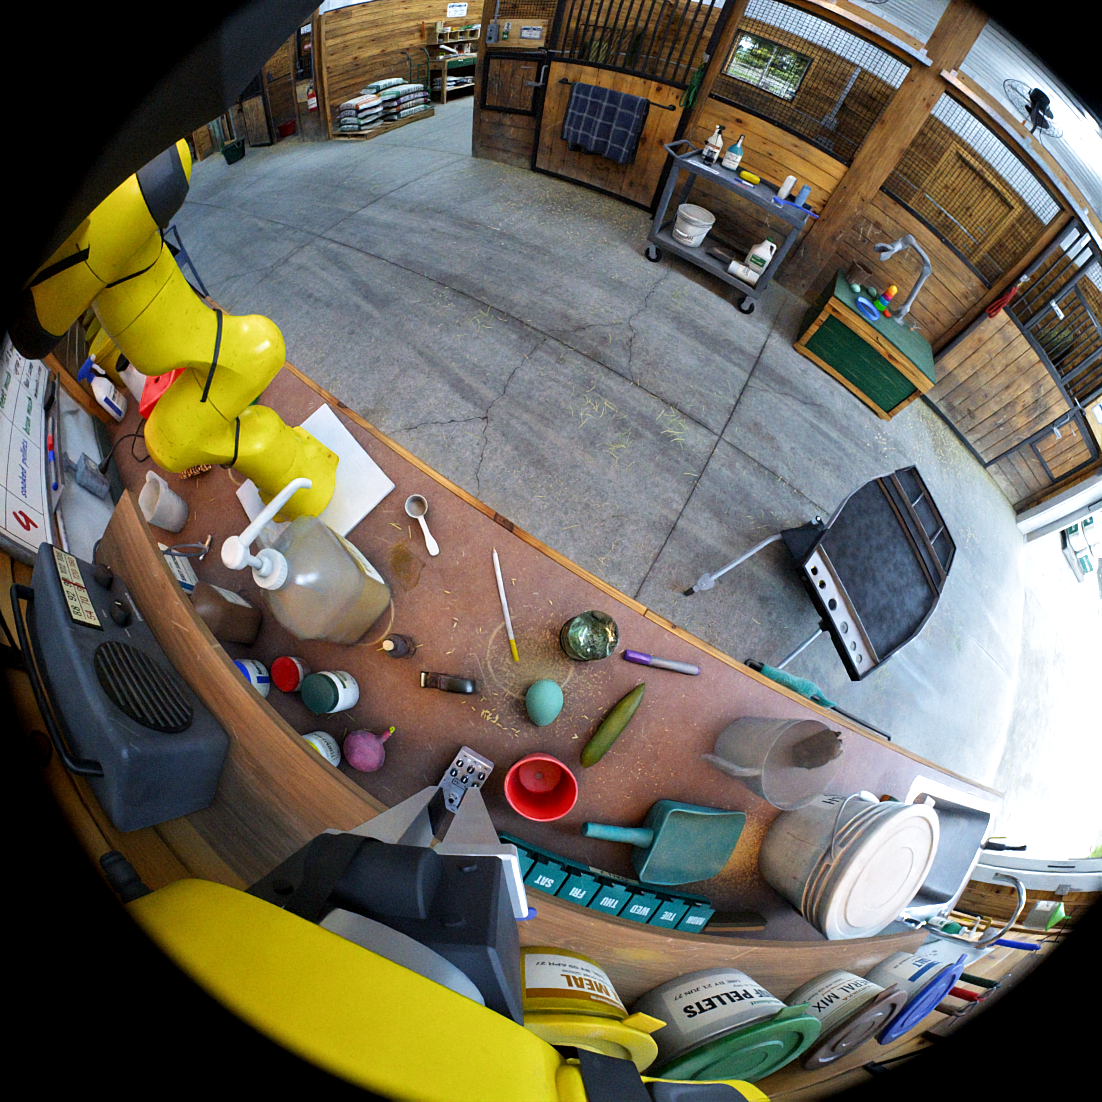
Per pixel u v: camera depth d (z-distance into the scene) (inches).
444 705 22.74
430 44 97.52
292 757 9.12
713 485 74.10
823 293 88.75
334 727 20.26
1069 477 74.29
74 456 11.17
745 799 23.73
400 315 74.78
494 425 69.66
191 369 10.99
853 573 40.41
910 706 65.99
